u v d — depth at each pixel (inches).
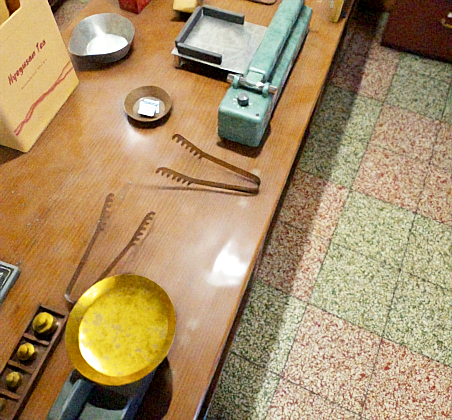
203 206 30.64
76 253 28.64
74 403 19.94
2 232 29.37
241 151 33.26
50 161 32.50
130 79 37.09
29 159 32.56
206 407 49.22
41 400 24.03
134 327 22.27
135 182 31.63
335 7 40.03
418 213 71.44
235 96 31.29
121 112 35.14
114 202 30.72
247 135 31.91
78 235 29.33
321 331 61.20
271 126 34.60
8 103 29.24
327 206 71.93
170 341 21.34
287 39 36.28
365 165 76.41
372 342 60.51
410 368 58.77
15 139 31.42
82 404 21.07
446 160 77.18
